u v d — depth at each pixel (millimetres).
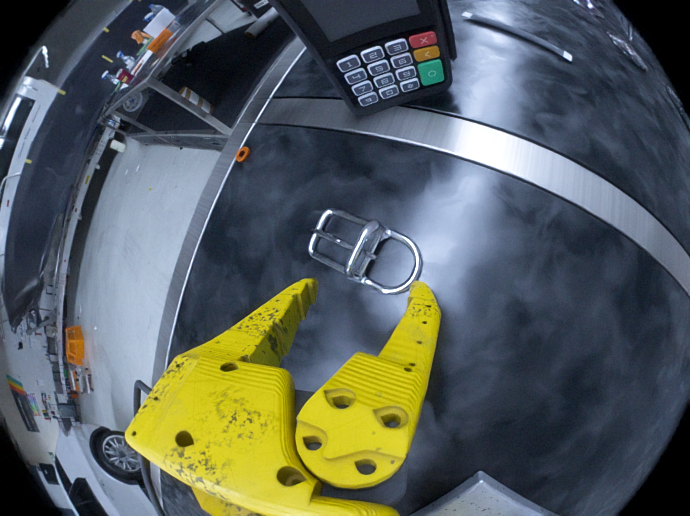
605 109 89
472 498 87
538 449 89
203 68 1428
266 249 183
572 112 105
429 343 72
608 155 92
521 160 122
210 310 199
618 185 88
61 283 2805
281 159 192
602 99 90
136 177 2253
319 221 164
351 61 118
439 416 120
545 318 106
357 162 165
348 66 121
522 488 84
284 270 174
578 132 104
